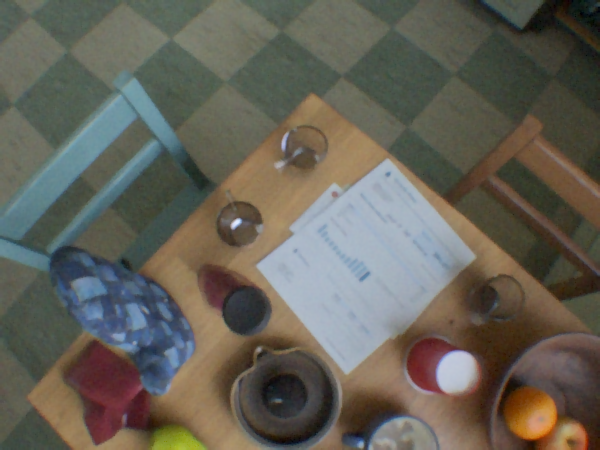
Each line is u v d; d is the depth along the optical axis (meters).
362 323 0.660
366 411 0.633
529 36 1.636
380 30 1.625
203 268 0.677
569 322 0.662
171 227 0.996
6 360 1.351
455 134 1.535
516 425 0.560
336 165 0.714
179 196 1.012
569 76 1.600
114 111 0.644
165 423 0.626
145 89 1.564
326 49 1.603
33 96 1.560
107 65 1.586
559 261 1.407
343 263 0.678
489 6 1.630
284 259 0.679
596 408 0.601
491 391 0.583
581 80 1.597
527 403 0.558
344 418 0.631
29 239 1.441
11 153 1.509
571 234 1.461
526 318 0.663
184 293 0.668
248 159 0.715
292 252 0.681
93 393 0.588
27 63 1.593
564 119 1.557
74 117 1.540
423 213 0.696
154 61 1.589
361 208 0.694
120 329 0.428
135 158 0.772
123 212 1.464
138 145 1.516
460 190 0.846
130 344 0.454
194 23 1.626
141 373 0.434
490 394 0.582
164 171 1.496
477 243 0.689
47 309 1.391
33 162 1.502
